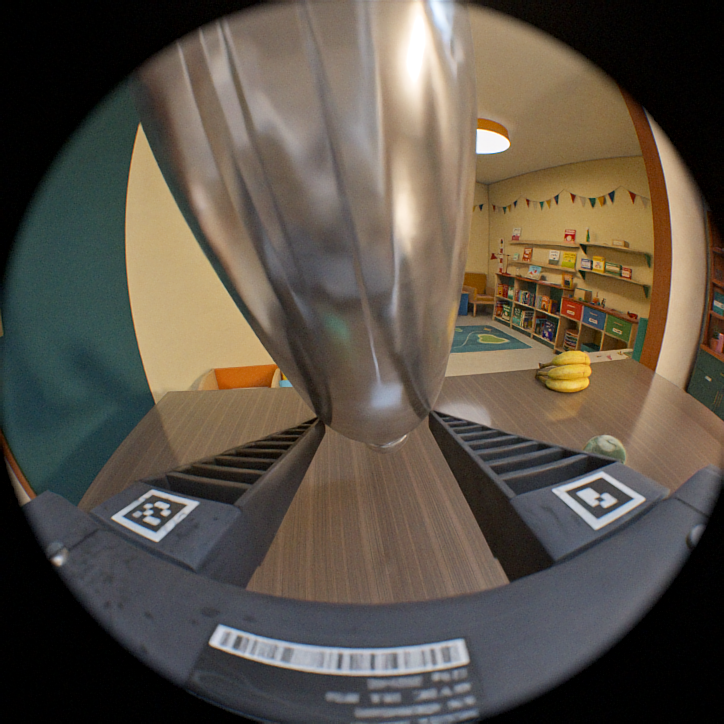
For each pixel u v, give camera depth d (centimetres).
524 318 388.7
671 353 86.4
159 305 90.2
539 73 76.3
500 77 102.6
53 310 47.2
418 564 23.0
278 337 6.8
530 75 84.2
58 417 54.0
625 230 181.0
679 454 24.7
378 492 33.6
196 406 52.8
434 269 5.6
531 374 65.9
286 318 5.9
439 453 40.5
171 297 94.4
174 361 101.7
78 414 63.0
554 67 59.7
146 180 64.8
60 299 49.2
